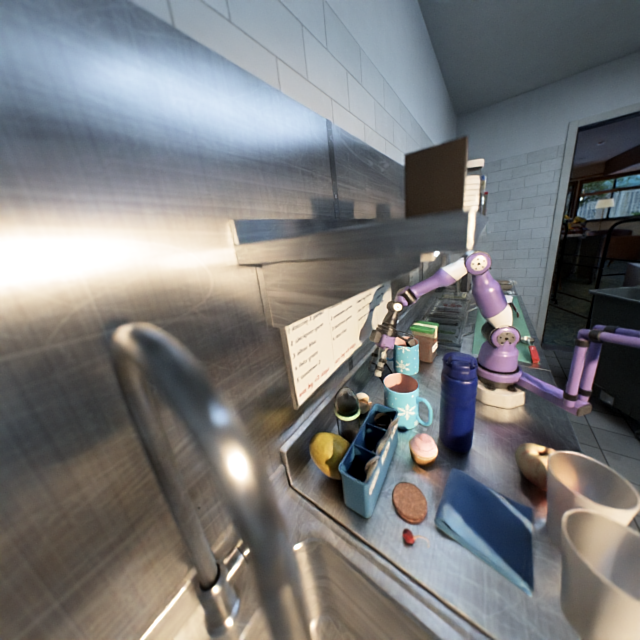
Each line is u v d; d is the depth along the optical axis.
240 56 0.373
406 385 0.683
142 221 0.279
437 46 1.373
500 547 0.376
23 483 0.218
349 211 0.686
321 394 0.631
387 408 0.585
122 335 0.152
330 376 0.638
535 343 0.963
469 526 0.407
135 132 0.268
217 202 0.354
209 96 0.333
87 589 0.261
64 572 0.245
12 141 0.200
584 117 1.875
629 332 0.445
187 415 0.113
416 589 0.348
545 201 2.142
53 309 0.226
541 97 1.976
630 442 1.399
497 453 0.534
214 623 0.329
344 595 0.419
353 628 0.427
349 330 0.717
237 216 0.383
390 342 0.679
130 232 0.270
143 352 0.132
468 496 0.449
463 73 1.654
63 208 0.227
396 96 0.946
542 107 1.989
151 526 0.310
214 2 0.335
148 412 0.245
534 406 0.651
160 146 0.288
